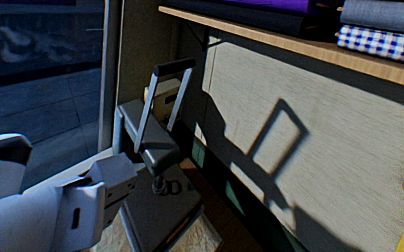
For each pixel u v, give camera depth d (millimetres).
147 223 412
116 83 731
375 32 264
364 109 389
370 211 384
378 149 374
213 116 729
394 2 243
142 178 508
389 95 361
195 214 464
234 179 651
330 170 436
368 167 386
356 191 401
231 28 427
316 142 458
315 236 462
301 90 483
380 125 371
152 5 747
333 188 432
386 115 365
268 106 553
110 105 751
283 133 520
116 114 591
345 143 414
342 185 419
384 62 248
